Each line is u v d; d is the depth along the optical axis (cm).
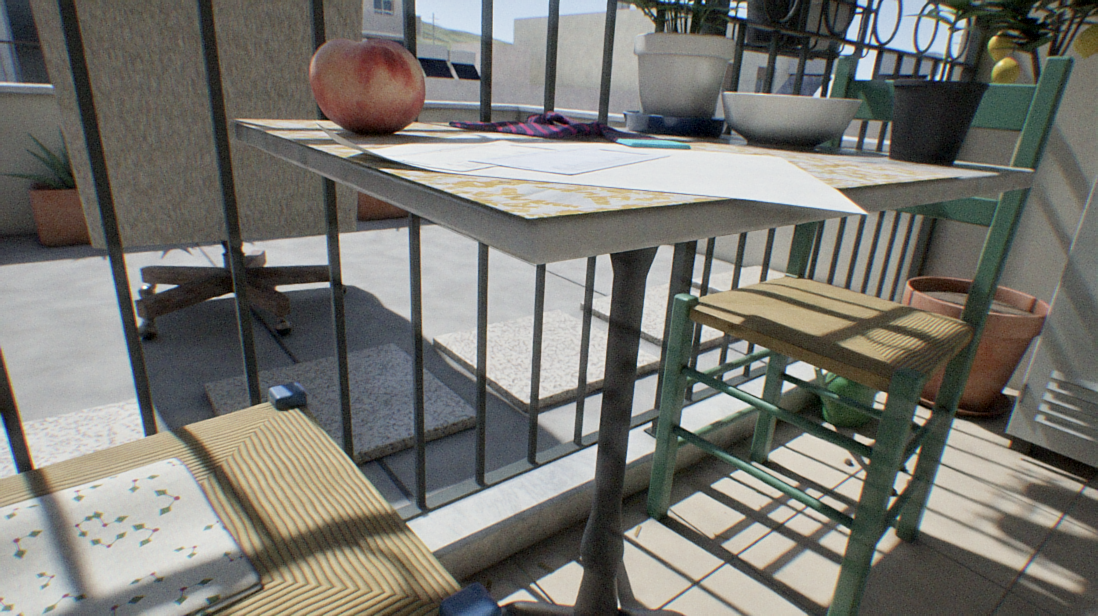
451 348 179.5
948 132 60.4
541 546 107.9
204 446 54.5
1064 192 165.2
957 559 111.2
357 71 49.3
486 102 80.8
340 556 43.0
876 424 157.2
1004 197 95.6
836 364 84.3
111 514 43.2
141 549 41.8
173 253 263.7
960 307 154.7
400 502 117.2
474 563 99.9
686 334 103.2
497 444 138.2
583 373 109.3
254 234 180.6
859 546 86.0
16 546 39.6
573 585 99.9
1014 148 155.9
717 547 110.4
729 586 101.7
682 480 129.1
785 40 122.7
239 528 45.1
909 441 93.9
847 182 41.5
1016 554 113.4
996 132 174.9
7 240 267.2
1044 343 137.0
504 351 179.7
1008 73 137.7
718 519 117.8
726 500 123.5
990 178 55.5
